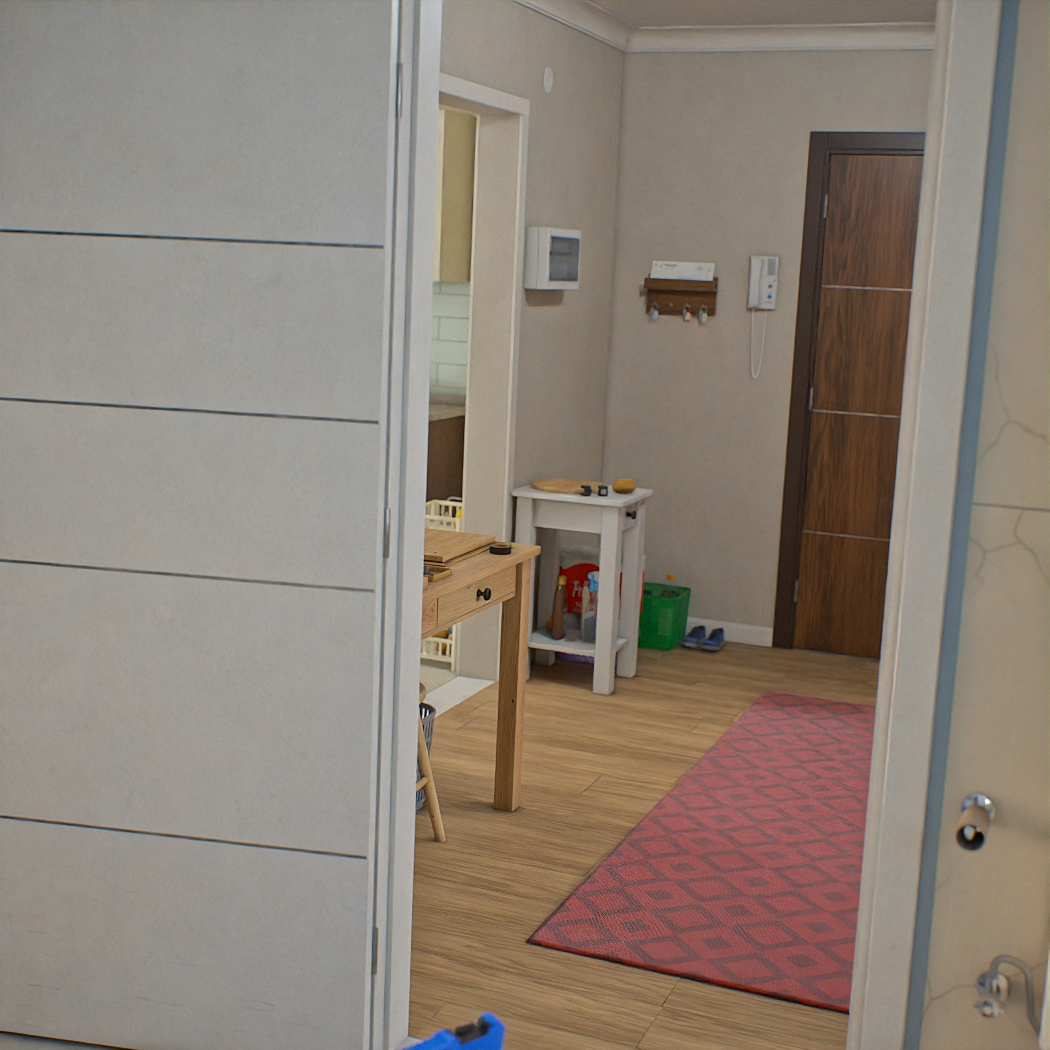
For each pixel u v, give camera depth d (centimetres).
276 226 260.4
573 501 544.4
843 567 619.7
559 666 589.3
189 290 265.0
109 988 290.7
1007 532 231.1
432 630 371.1
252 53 256.2
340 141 256.0
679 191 622.9
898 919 244.9
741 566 636.0
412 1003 316.8
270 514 269.2
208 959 285.9
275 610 272.0
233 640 274.4
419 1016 311.5
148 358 268.4
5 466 276.7
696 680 577.7
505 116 530.8
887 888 244.9
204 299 264.8
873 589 616.4
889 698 241.4
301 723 274.7
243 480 269.0
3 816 288.5
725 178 614.9
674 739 503.7
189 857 283.1
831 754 493.8
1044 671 232.0
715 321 625.0
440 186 626.7
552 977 331.2
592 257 613.3
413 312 268.9
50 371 272.1
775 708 542.7
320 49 254.1
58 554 277.7
